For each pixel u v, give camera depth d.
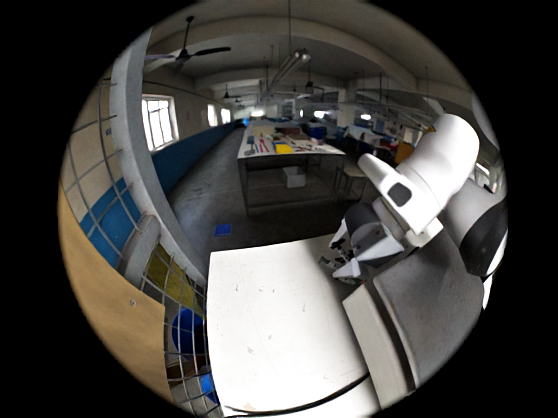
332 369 0.090
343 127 4.755
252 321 0.160
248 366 0.099
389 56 0.941
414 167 0.104
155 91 1.201
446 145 0.063
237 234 1.515
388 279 0.103
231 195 2.163
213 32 0.586
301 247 0.276
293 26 0.732
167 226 0.174
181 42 0.506
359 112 11.817
